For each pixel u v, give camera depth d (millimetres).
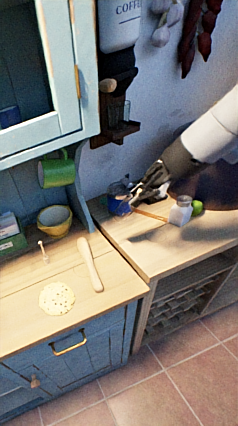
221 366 992
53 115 365
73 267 622
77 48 315
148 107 706
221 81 730
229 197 593
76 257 646
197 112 780
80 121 387
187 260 541
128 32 451
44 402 1046
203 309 1039
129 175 868
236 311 1147
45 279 616
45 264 657
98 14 463
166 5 504
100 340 713
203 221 623
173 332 1149
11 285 629
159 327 1092
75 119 381
